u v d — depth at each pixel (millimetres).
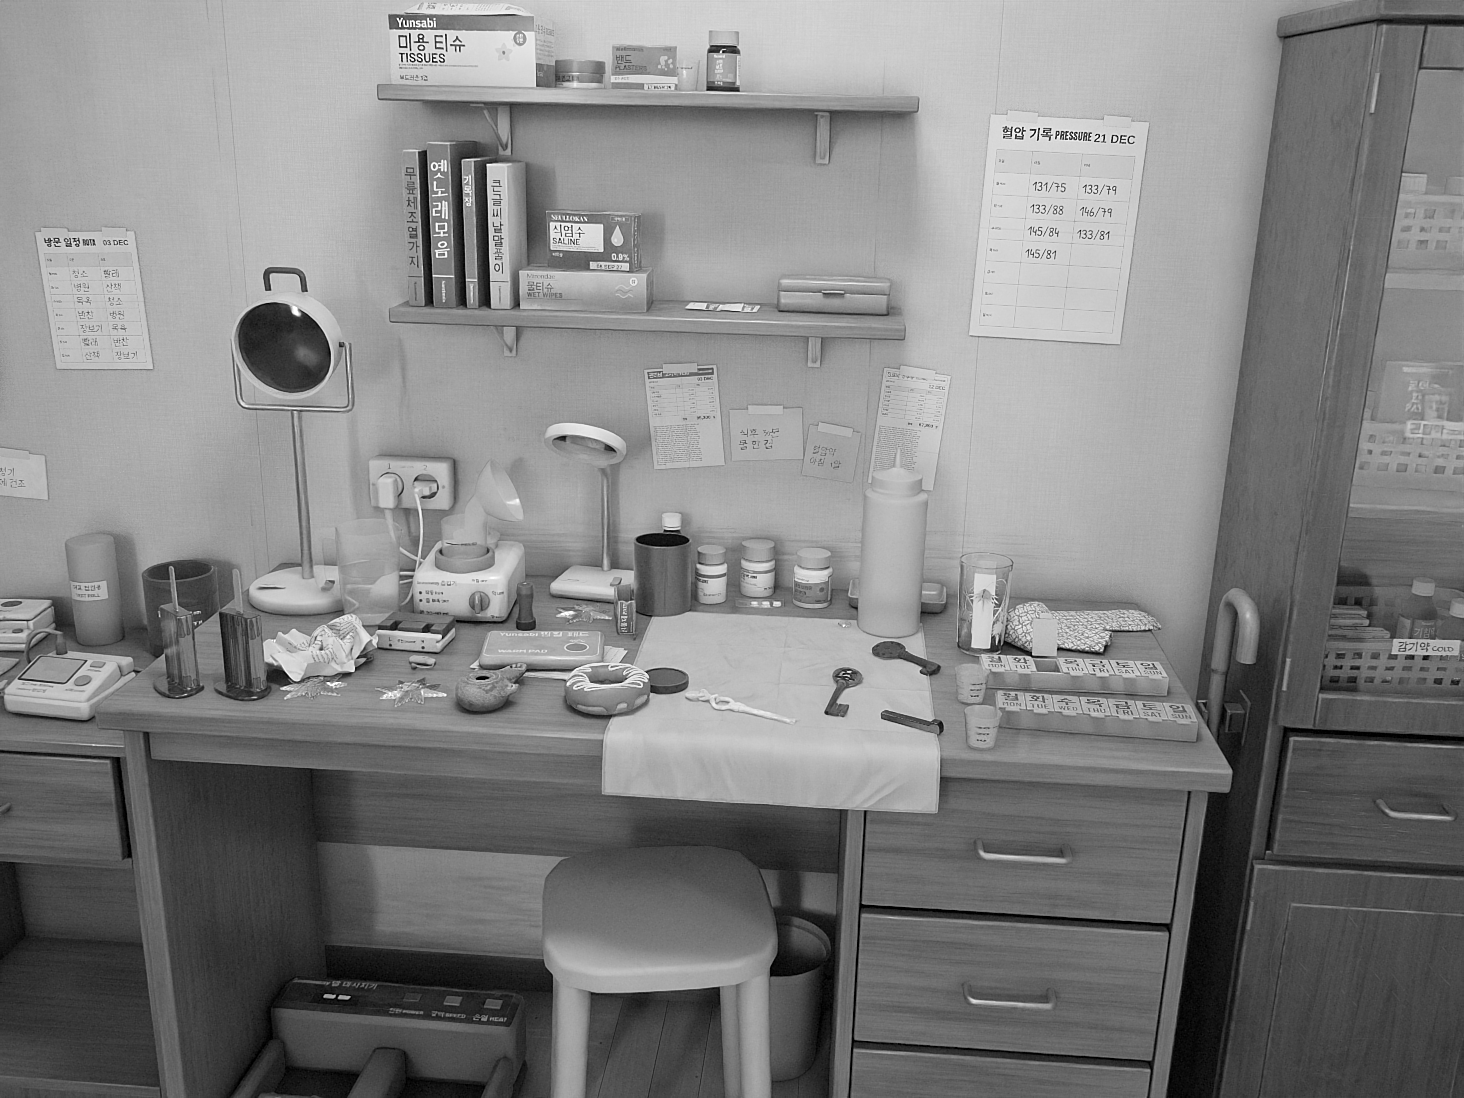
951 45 1850
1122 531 2030
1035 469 2013
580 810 2188
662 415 2031
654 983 1681
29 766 1824
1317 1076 1849
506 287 1835
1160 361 1952
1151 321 1937
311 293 2020
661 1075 2144
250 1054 2020
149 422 2099
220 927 1899
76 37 1938
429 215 1849
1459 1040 1816
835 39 1859
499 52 1754
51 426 2114
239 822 1945
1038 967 1655
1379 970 1795
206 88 1944
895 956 1666
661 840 2192
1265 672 1755
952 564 2065
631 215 1833
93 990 2201
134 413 2097
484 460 2075
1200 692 2057
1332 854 1757
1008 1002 1634
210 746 1669
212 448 2104
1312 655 1679
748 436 2030
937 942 1656
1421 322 1890
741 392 2013
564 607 1964
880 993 1683
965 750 1560
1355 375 1576
